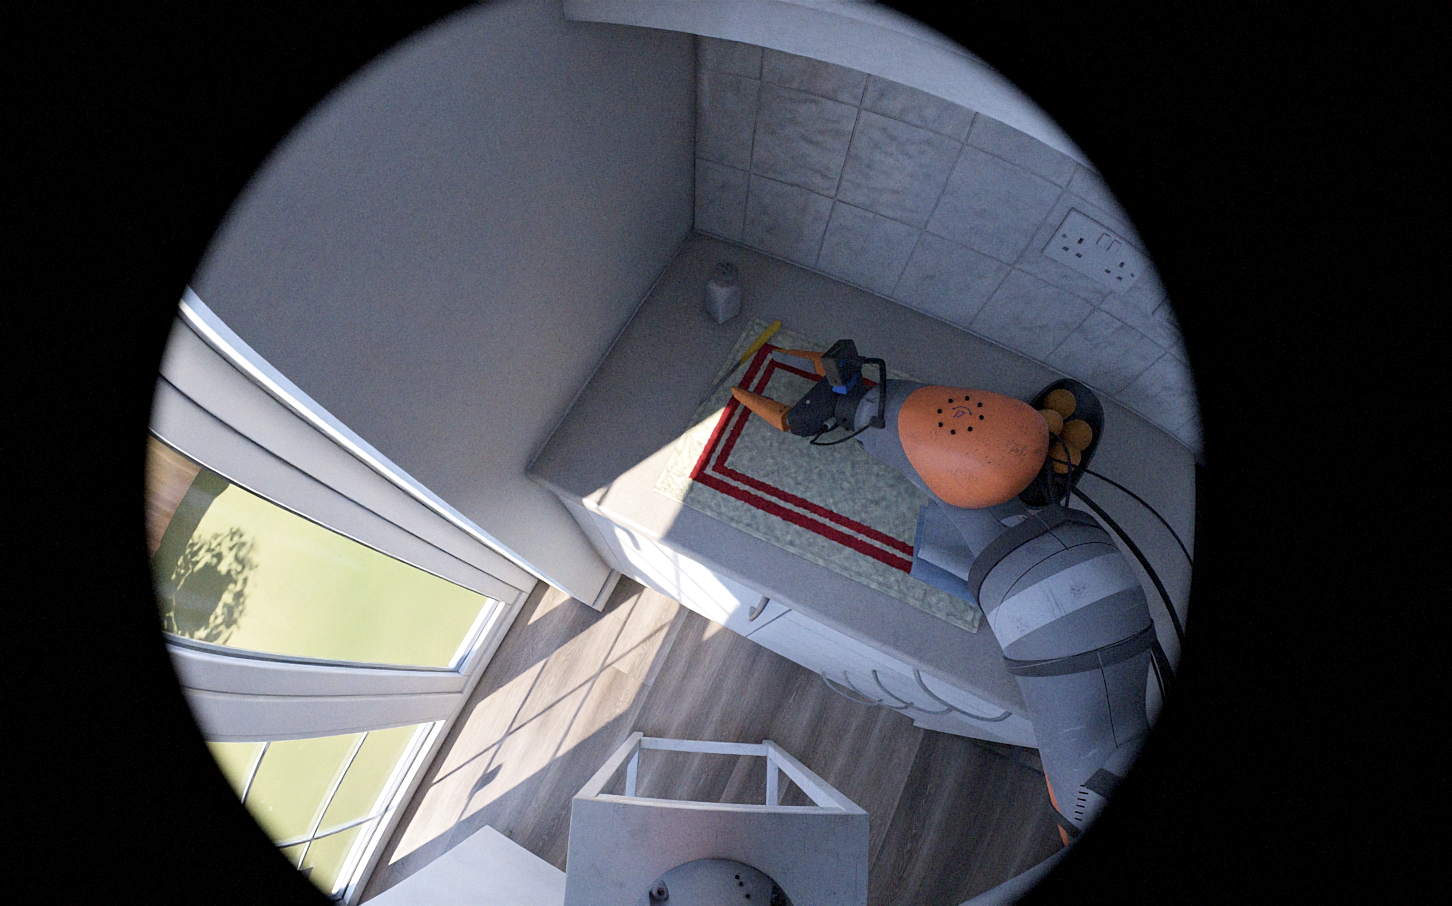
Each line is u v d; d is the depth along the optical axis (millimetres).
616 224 637
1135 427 715
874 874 1212
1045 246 592
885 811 1277
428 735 1315
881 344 781
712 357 777
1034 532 385
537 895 955
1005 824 1236
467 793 1320
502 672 1454
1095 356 692
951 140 545
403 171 321
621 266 705
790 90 589
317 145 249
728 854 584
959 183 589
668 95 594
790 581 637
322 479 626
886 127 573
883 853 1232
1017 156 514
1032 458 416
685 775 1335
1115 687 317
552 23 361
